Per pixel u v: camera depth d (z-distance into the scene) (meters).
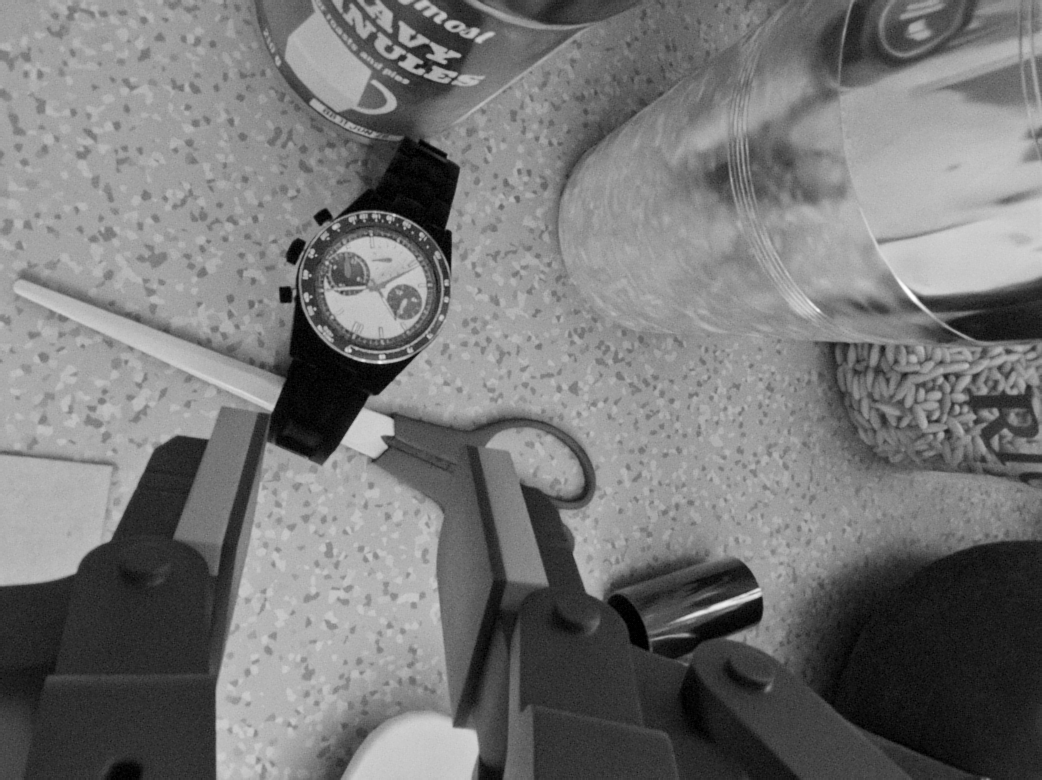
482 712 0.105
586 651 0.094
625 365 0.311
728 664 0.096
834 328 0.215
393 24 0.201
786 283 0.208
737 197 0.207
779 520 0.339
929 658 0.291
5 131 0.230
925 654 0.294
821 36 0.181
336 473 0.266
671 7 0.322
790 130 0.186
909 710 0.286
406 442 0.271
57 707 0.065
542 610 0.099
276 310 0.259
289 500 0.260
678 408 0.320
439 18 0.191
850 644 0.354
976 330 0.183
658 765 0.074
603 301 0.293
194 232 0.250
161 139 0.246
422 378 0.278
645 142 0.247
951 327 0.185
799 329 0.227
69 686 0.067
